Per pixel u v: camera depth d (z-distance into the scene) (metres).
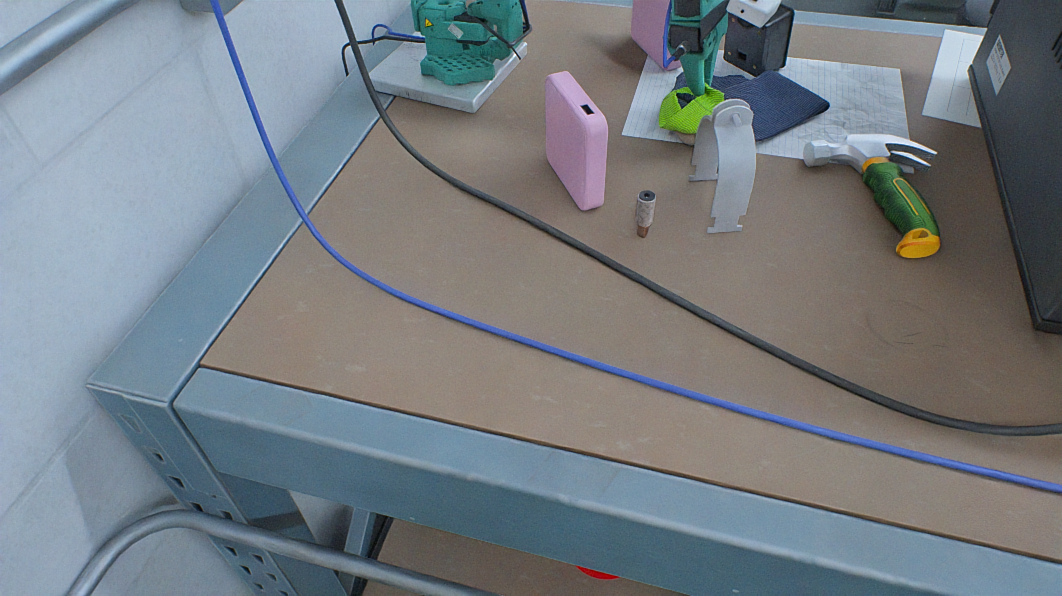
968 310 0.595
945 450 0.506
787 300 0.608
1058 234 0.558
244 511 0.697
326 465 0.556
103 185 0.611
